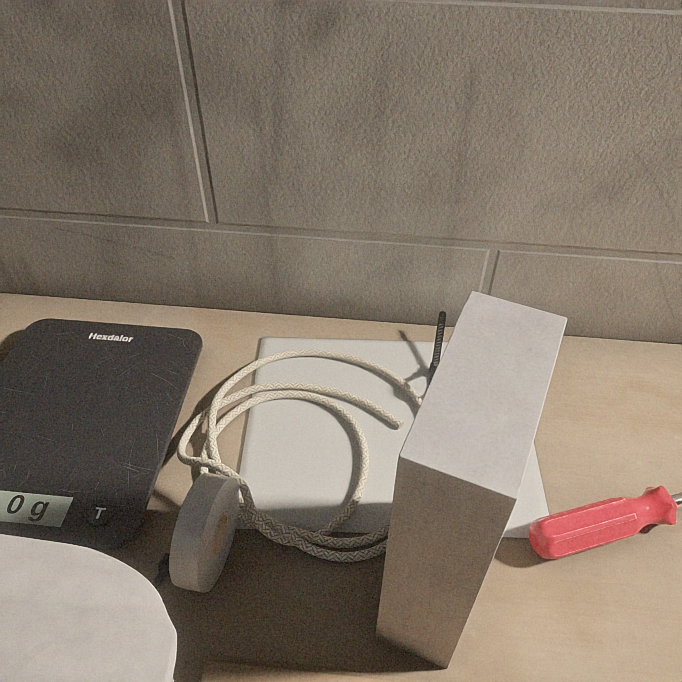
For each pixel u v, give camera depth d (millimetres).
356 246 578
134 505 475
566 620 438
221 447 533
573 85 457
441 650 396
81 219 587
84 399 544
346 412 548
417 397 560
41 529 461
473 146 498
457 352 306
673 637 431
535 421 279
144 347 586
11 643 143
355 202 545
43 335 595
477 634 431
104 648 148
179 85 486
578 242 552
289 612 440
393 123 491
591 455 532
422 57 454
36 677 138
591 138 484
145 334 598
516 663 419
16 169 555
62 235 602
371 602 445
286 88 480
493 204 533
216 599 446
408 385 569
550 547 449
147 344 589
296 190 542
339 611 441
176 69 477
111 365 571
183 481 510
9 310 644
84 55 477
